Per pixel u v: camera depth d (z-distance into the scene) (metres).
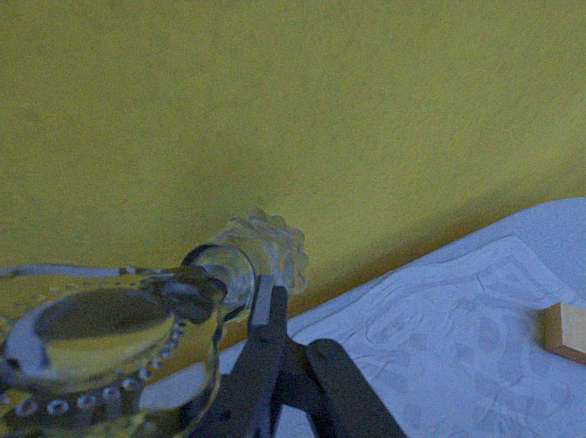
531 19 0.203
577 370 0.302
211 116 0.158
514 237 0.397
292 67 0.156
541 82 0.270
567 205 0.424
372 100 0.198
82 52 0.114
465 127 0.274
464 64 0.209
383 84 0.192
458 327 0.334
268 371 0.078
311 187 0.244
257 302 0.110
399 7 0.156
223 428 0.059
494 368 0.308
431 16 0.168
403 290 0.364
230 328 0.415
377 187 0.289
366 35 0.160
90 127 0.136
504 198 0.496
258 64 0.147
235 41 0.135
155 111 0.143
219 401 0.065
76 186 0.156
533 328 0.329
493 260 0.380
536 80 0.264
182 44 0.127
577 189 0.684
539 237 0.396
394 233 0.404
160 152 0.161
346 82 0.178
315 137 0.202
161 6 0.114
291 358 0.089
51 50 0.110
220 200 0.210
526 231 0.403
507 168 0.397
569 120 0.362
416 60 0.188
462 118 0.260
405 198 0.335
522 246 0.388
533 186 0.514
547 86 0.280
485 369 0.308
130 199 0.176
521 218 0.416
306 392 0.084
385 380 0.308
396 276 0.374
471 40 0.195
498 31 0.199
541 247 0.387
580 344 0.291
